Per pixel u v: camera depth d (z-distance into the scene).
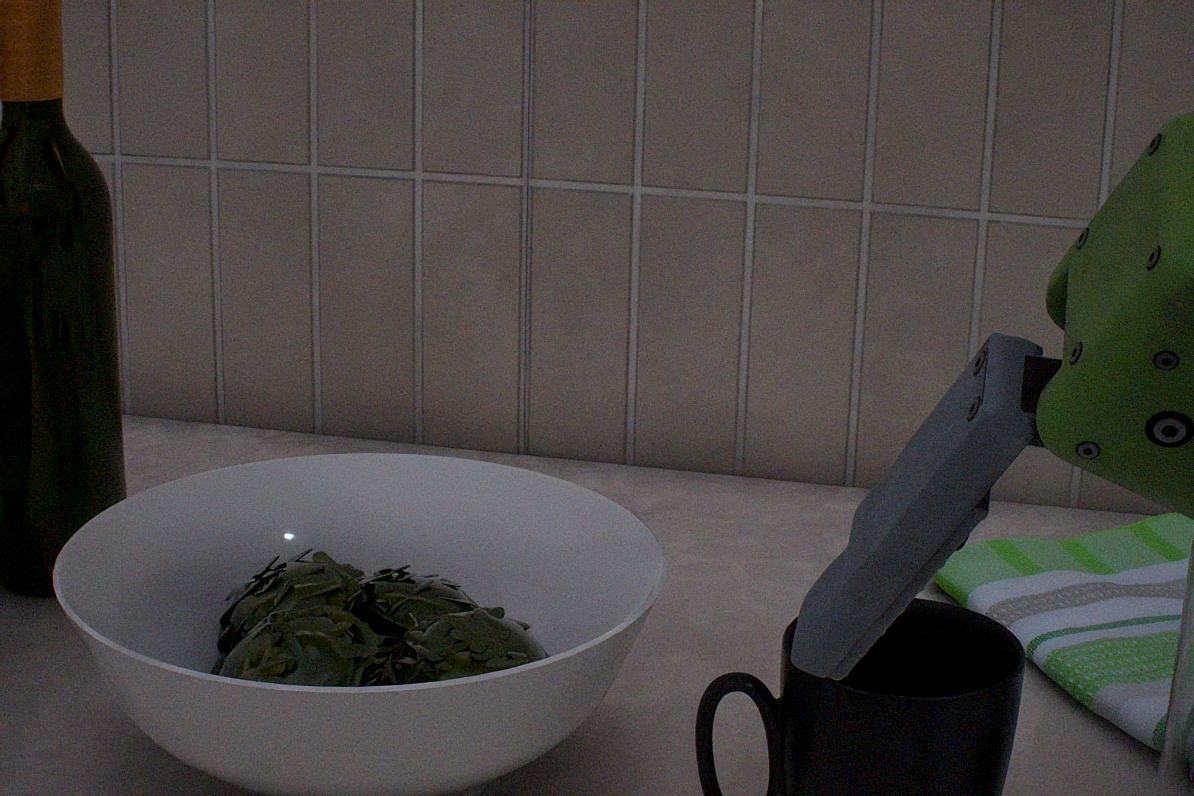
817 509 1.075
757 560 1.001
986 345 0.349
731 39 1.054
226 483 0.833
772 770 0.687
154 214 1.165
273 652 0.709
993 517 1.068
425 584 0.786
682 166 1.082
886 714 0.636
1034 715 0.834
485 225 1.119
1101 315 0.309
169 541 0.808
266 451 1.146
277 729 0.647
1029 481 1.090
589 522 0.814
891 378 1.091
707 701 0.678
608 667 0.701
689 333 1.110
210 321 1.178
